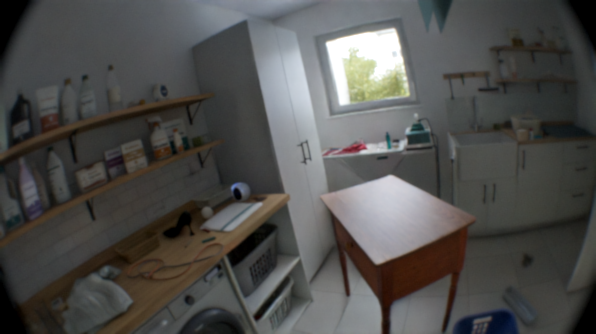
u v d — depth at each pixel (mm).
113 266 1008
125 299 695
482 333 1020
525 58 1655
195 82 1787
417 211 1168
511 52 1726
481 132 2077
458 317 1244
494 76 1920
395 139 2483
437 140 2265
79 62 944
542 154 1438
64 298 688
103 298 680
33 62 638
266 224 1709
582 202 1225
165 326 754
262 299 1341
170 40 1550
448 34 2012
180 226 1247
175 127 1484
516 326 729
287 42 1928
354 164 2914
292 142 1891
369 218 1231
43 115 687
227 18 2092
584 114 1254
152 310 717
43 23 617
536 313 840
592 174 1098
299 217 1903
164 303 770
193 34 1744
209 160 1892
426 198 1272
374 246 989
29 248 630
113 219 1167
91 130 1069
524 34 1556
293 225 1669
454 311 1310
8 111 531
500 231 1853
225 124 1802
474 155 1756
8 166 557
